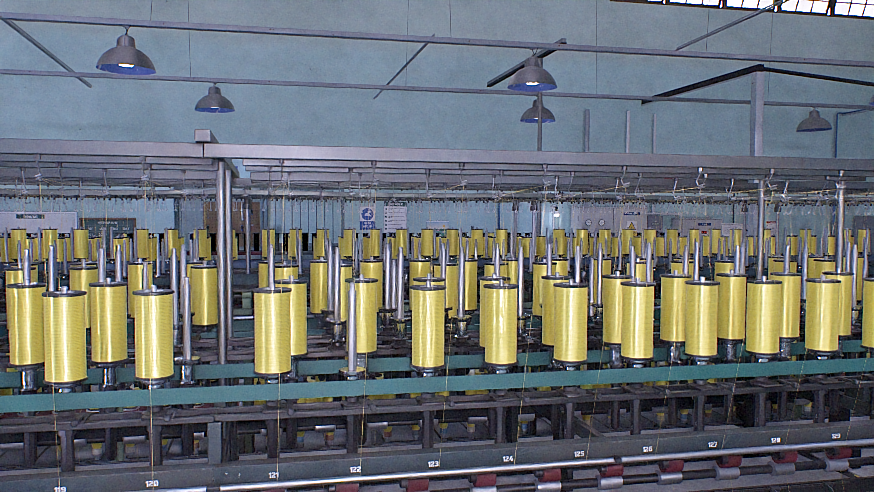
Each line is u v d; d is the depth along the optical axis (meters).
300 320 1.803
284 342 1.601
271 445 1.623
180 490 1.519
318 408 1.684
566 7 10.148
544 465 1.687
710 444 1.801
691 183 2.628
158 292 1.535
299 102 9.443
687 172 1.795
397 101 9.712
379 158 1.413
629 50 6.591
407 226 9.820
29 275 1.838
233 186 4.506
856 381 1.849
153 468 1.547
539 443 1.728
